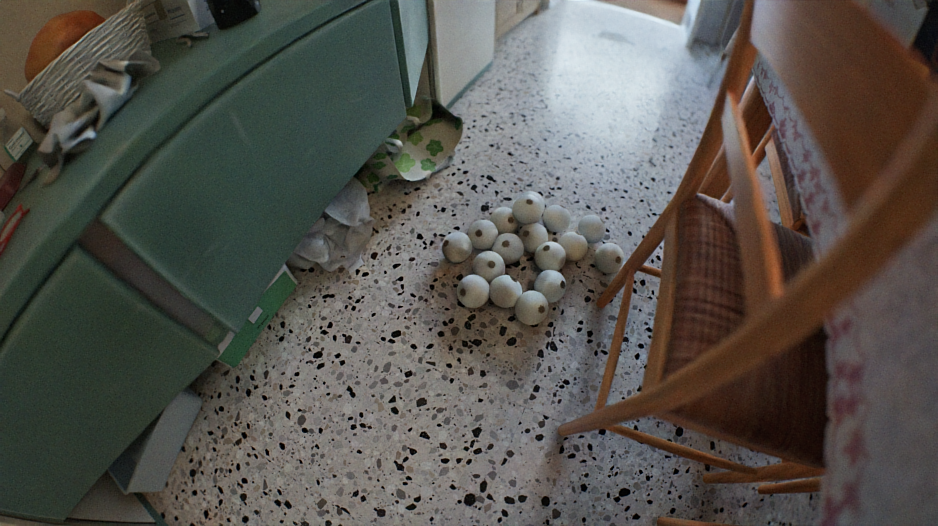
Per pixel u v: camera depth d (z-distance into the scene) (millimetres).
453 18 1076
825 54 114
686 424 372
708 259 424
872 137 88
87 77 288
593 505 621
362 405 752
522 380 785
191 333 382
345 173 611
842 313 206
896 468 88
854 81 93
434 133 1162
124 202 237
